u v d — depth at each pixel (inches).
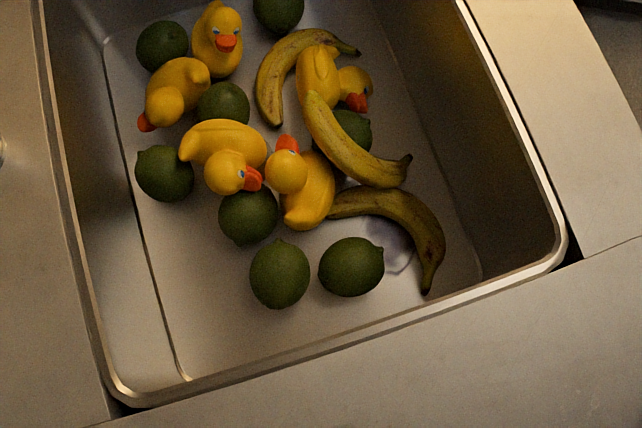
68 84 19.84
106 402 15.33
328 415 15.33
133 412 30.29
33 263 16.26
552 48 18.39
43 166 17.05
